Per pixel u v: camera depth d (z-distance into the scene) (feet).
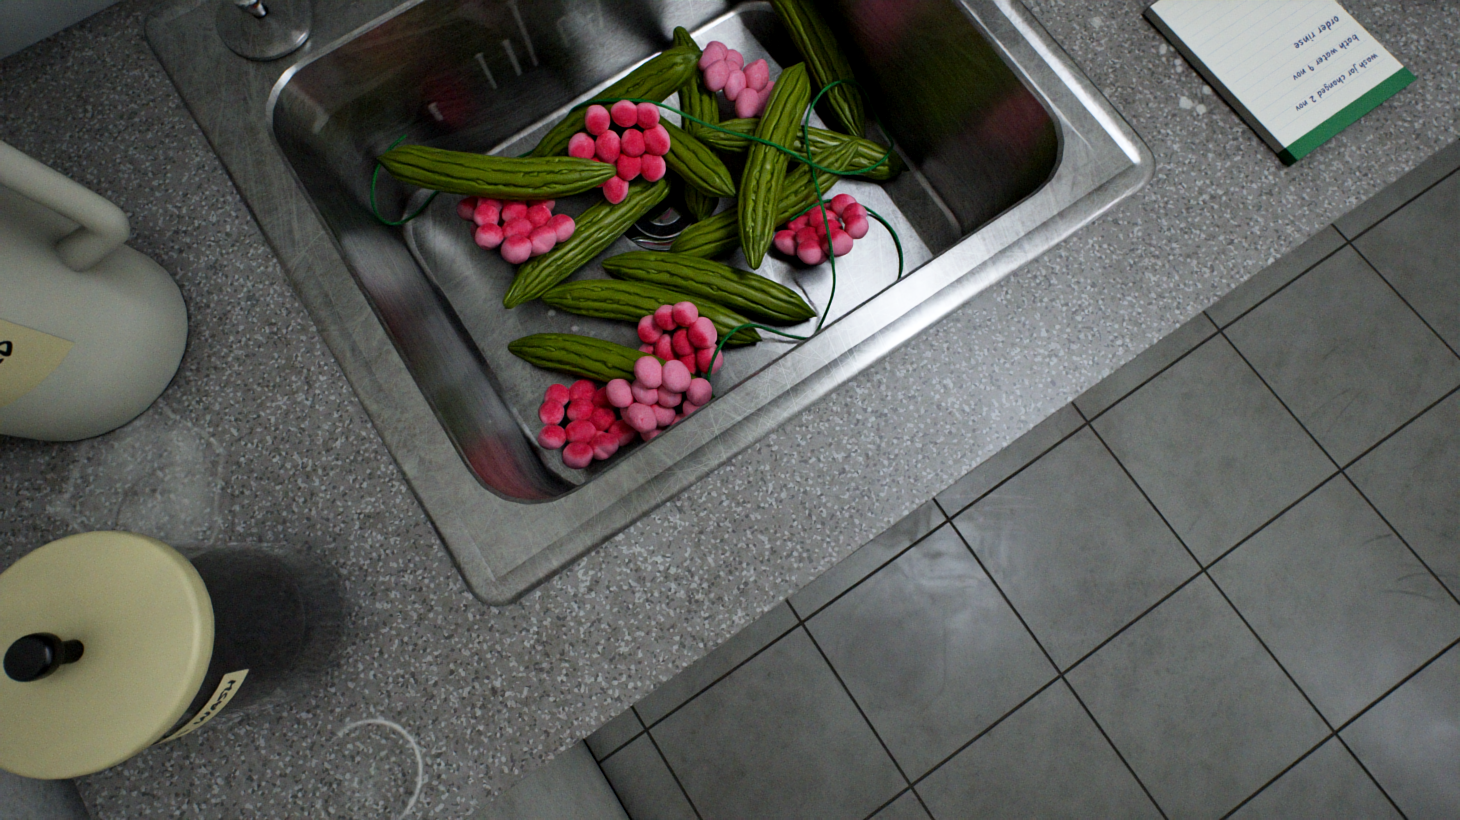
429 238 2.233
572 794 3.593
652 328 2.020
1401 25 1.711
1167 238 1.612
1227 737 4.172
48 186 1.139
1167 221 1.620
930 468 1.514
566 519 1.494
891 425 1.533
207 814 1.396
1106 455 4.507
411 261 2.159
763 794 4.138
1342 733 4.171
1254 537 4.397
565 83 2.243
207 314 1.601
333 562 1.489
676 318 1.947
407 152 1.954
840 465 1.518
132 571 1.060
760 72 2.151
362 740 1.419
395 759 1.411
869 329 1.568
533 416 2.116
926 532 4.425
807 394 1.535
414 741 1.418
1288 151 1.622
